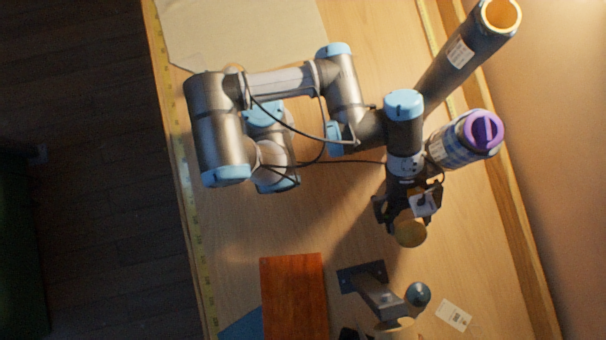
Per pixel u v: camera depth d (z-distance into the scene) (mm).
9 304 1590
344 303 963
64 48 1994
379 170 1007
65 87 1966
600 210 701
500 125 605
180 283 1840
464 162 662
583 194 735
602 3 597
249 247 980
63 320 1815
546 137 804
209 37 1053
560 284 868
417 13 1066
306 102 1031
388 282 964
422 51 1051
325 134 614
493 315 960
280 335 936
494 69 936
